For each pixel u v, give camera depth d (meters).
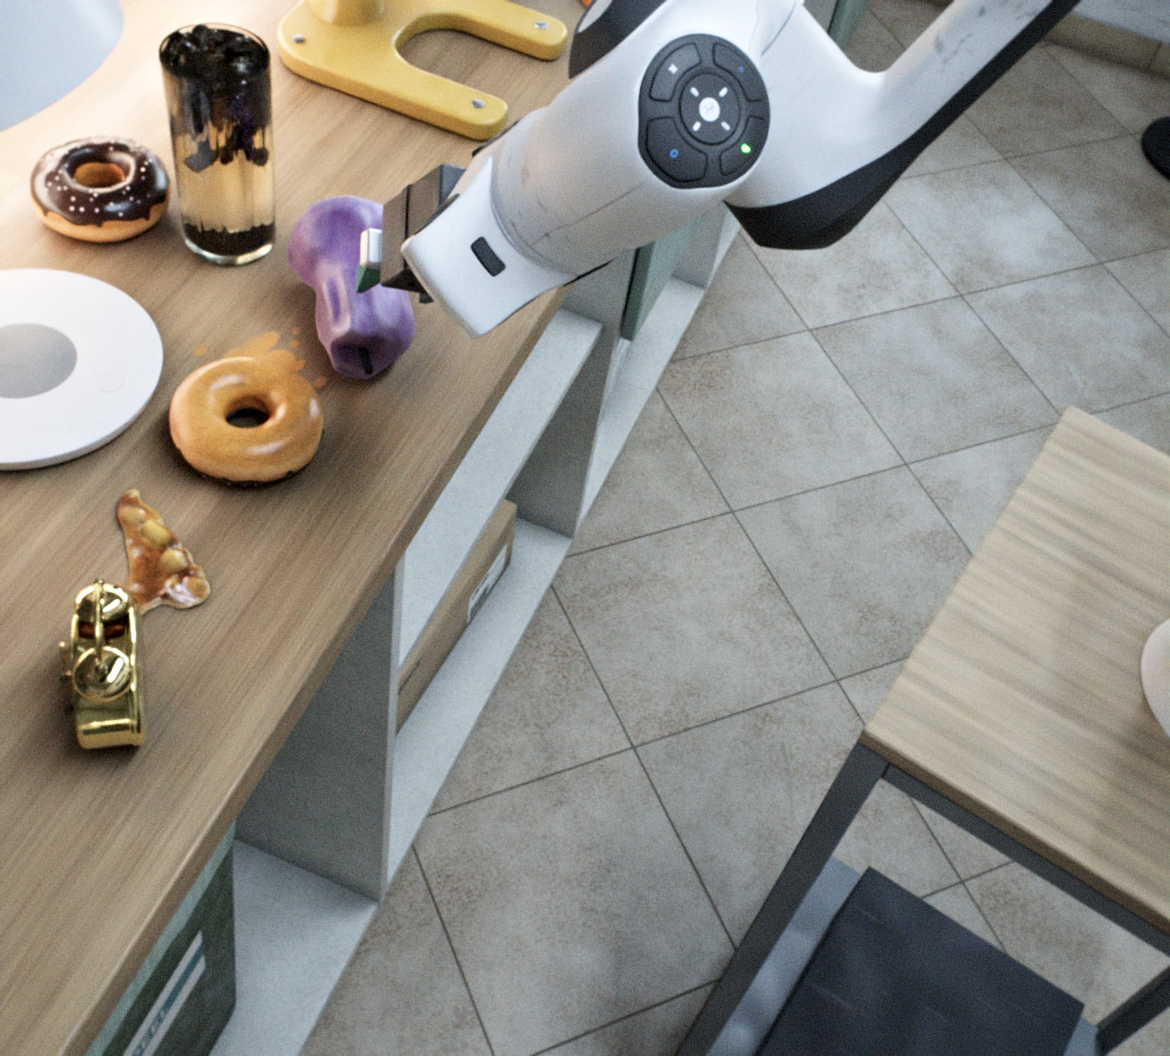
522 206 0.721
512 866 1.778
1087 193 2.847
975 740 0.894
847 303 2.541
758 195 0.741
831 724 1.976
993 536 1.004
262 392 0.966
